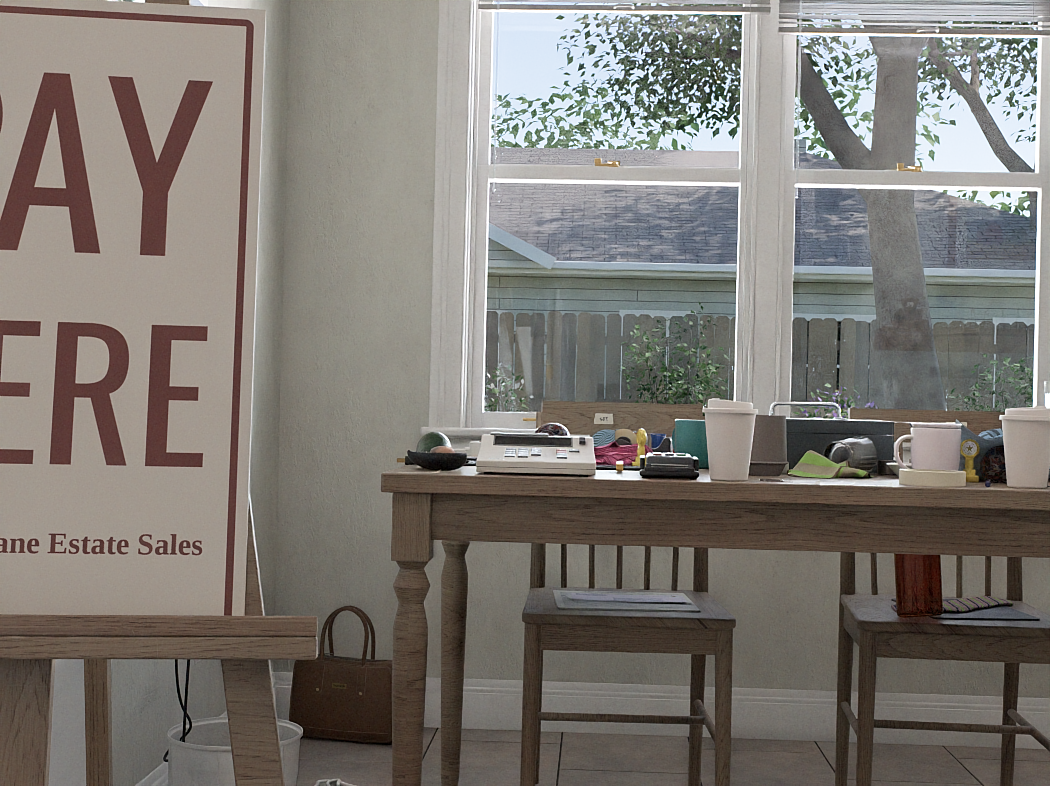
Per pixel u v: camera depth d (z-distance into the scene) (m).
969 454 2.536
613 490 2.333
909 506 2.311
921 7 3.777
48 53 1.260
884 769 3.479
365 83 3.845
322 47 3.852
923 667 3.761
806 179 3.845
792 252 3.846
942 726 3.050
